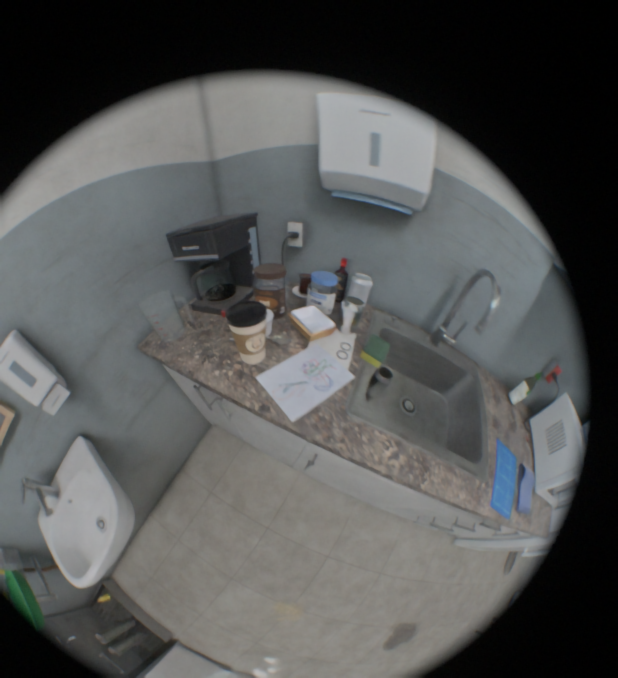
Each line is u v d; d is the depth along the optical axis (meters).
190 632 0.492
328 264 0.571
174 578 0.763
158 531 0.953
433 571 0.552
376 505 0.797
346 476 0.604
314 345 0.498
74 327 0.342
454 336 0.405
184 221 0.456
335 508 0.994
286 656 0.361
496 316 0.263
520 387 0.250
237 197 0.464
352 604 0.588
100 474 0.382
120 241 0.327
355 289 0.459
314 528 0.941
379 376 0.505
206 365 0.489
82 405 0.451
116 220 0.271
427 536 0.739
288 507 1.031
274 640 0.474
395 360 0.603
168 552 0.872
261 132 0.184
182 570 0.804
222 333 0.556
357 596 0.619
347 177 0.218
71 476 0.372
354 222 0.387
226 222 0.352
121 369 0.559
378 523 0.890
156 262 0.478
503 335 0.273
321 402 0.405
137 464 0.798
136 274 0.442
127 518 0.356
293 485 1.105
